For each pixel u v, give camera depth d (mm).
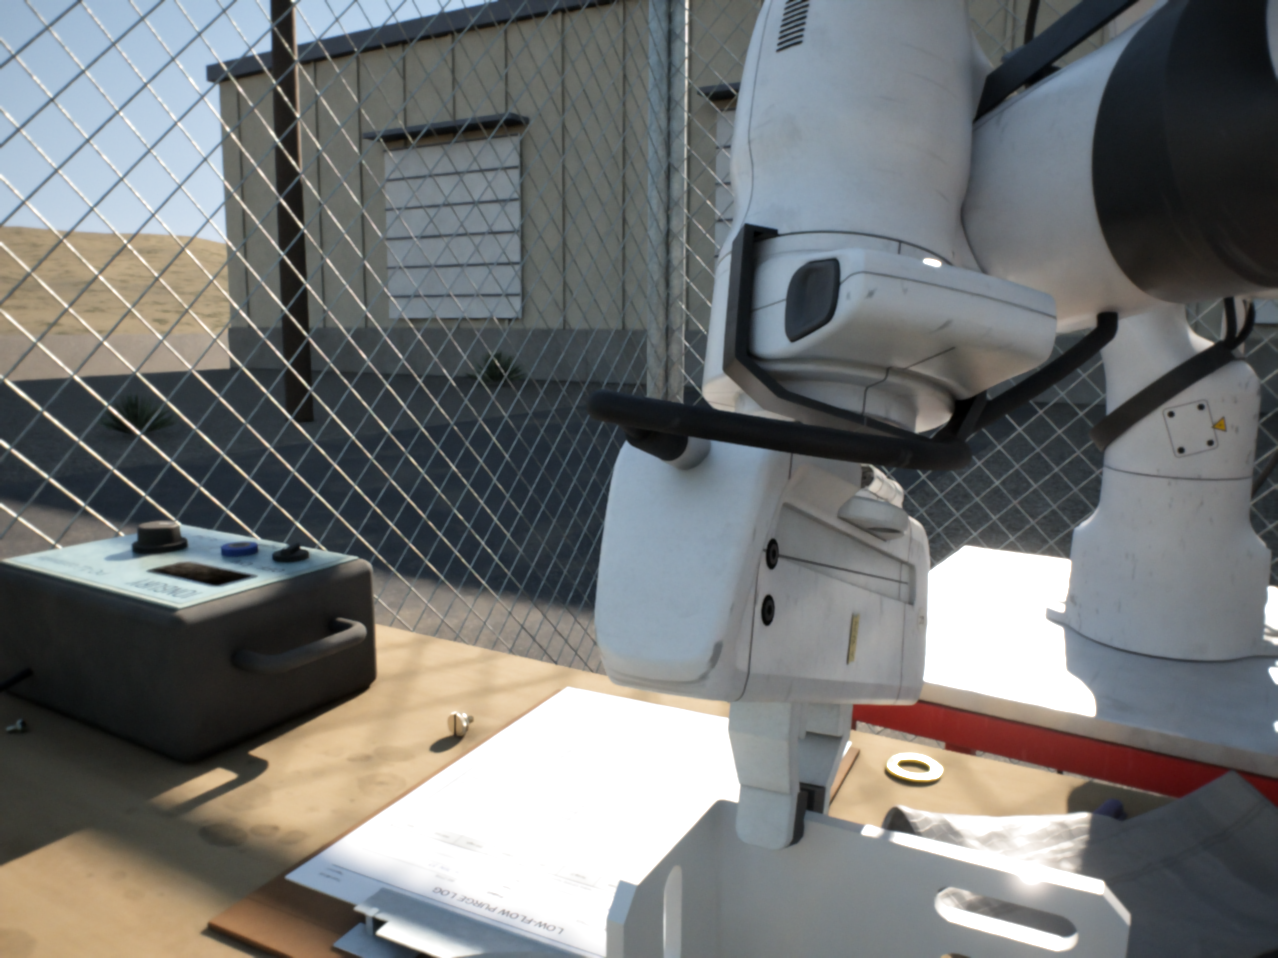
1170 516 719
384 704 682
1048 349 258
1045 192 317
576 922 427
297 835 505
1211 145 269
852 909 298
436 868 469
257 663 589
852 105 305
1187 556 716
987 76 365
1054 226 318
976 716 661
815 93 310
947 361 269
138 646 584
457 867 470
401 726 645
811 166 309
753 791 296
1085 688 662
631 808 530
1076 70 316
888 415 303
